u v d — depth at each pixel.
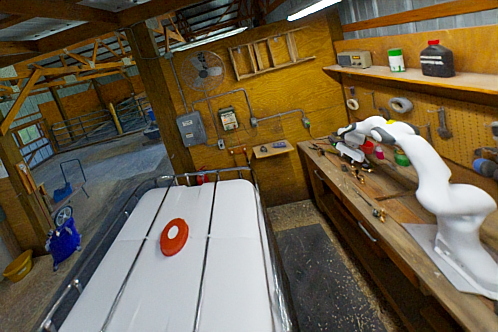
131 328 0.708
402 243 0.871
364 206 1.084
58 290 1.867
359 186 1.215
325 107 1.864
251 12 4.813
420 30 1.137
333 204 1.699
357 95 1.594
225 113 1.845
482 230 0.833
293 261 1.528
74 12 1.218
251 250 0.851
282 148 1.794
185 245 0.958
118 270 0.933
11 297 1.943
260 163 1.996
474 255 0.700
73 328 0.756
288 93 1.863
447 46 0.900
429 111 1.052
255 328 0.614
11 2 0.828
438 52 0.857
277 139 1.944
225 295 0.715
